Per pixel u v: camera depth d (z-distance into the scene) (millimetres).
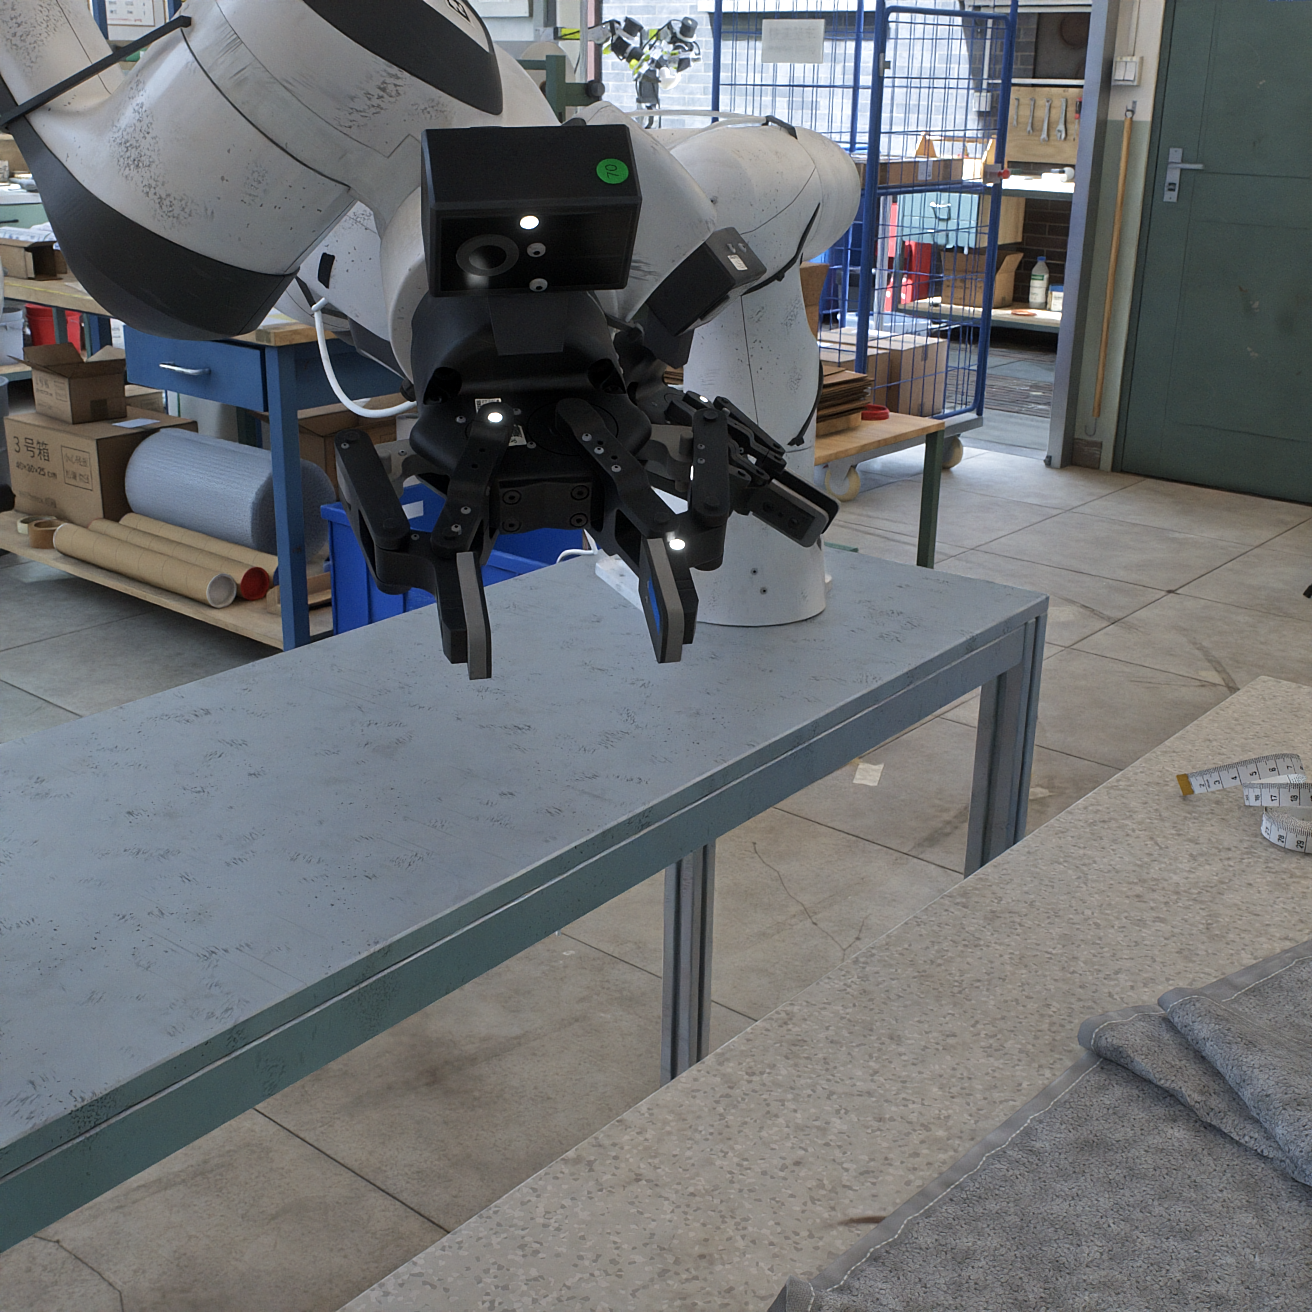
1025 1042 677
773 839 2894
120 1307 1779
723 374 1292
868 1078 651
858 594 1432
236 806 1001
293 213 635
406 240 614
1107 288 5448
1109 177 5392
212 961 828
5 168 6537
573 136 516
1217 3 5049
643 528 531
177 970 820
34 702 3444
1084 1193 581
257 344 3153
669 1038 1828
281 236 642
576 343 571
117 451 4017
